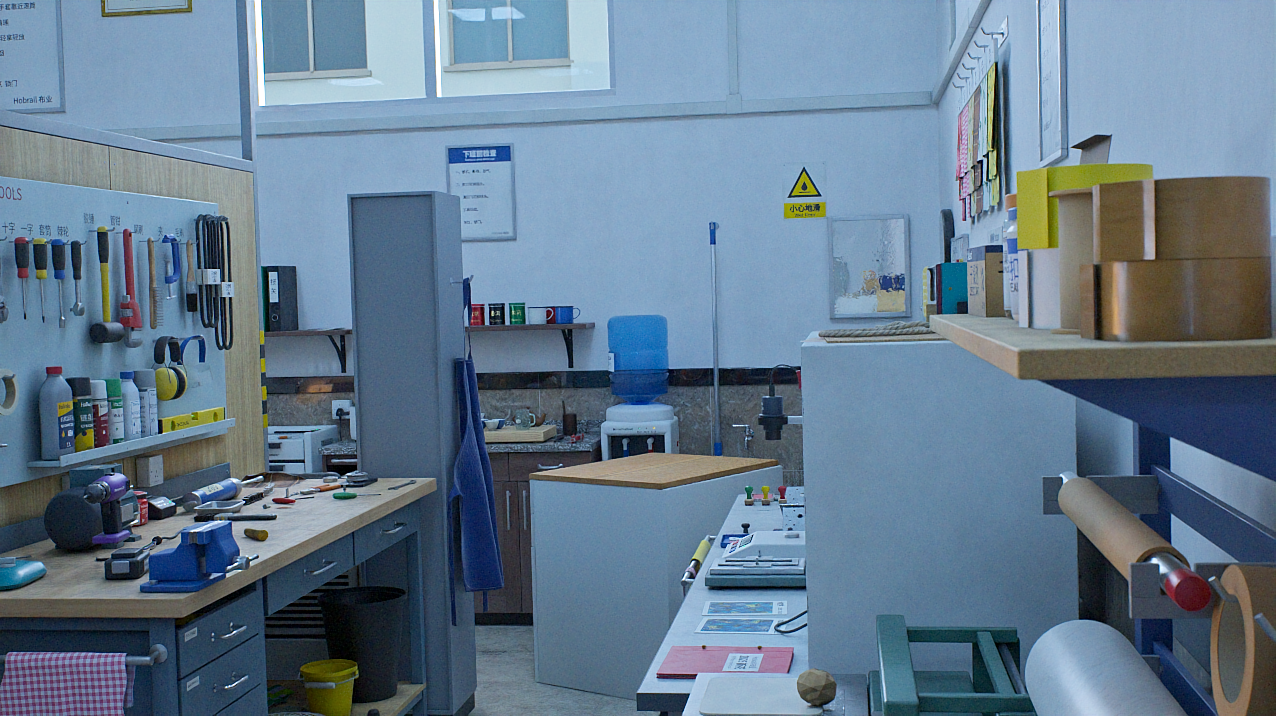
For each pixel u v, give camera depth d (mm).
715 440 6748
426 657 5001
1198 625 1713
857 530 2391
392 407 4974
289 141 7109
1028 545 2354
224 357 5019
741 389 6845
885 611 2391
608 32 6964
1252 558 1259
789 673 2336
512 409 7001
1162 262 882
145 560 3306
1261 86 1515
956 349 2355
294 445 6700
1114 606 2321
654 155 6867
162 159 4595
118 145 4317
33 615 3076
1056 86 2913
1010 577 2361
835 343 2443
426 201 4922
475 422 5096
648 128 6865
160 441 4291
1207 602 1091
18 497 3759
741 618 2960
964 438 2360
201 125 7140
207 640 3248
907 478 2376
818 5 6729
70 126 4051
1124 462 2319
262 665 3559
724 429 6865
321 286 7123
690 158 6845
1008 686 1924
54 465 3751
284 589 3694
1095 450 2592
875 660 2397
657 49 6841
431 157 7015
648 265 6897
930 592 2380
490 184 6975
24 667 3036
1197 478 1833
